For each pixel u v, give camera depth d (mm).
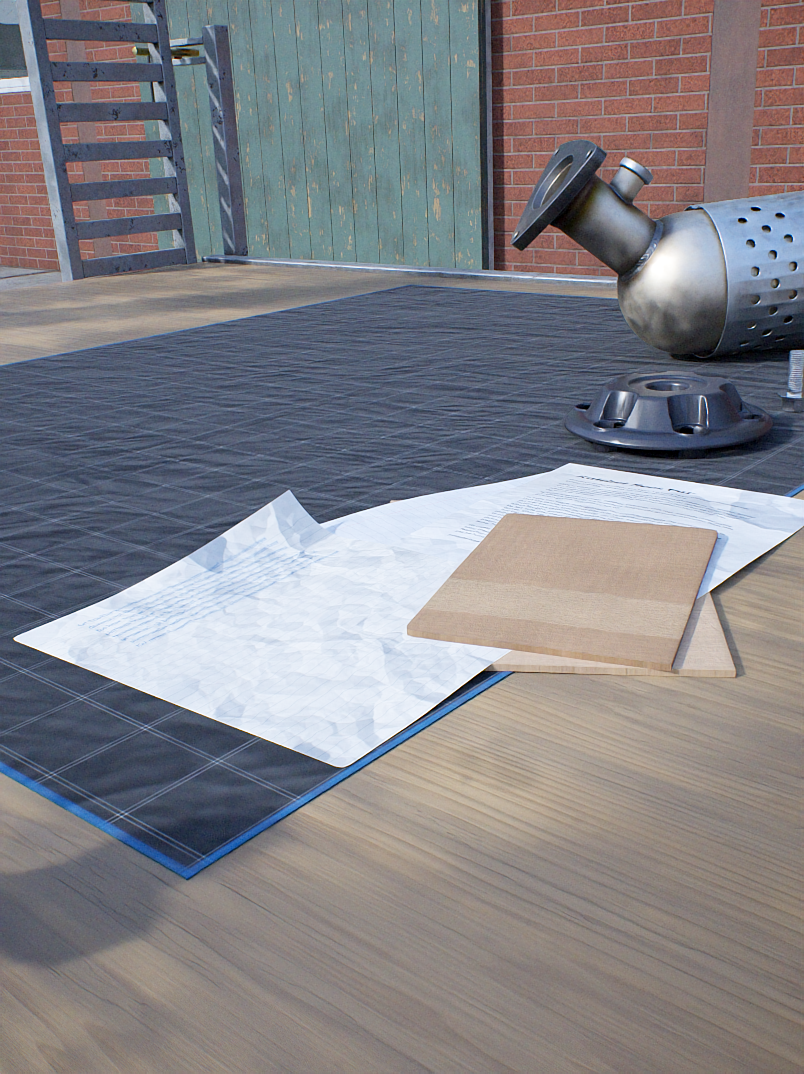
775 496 859
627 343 1458
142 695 600
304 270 2358
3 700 602
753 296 1259
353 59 5178
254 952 411
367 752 534
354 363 1413
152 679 615
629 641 619
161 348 1566
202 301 1989
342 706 577
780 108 4131
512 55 4766
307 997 389
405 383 1292
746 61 4164
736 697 573
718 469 932
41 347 1615
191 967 405
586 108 4617
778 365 1294
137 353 1538
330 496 909
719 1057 358
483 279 2098
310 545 798
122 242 6802
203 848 470
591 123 4621
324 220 5569
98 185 2371
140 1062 366
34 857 471
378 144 5222
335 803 498
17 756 547
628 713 562
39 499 933
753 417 1017
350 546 787
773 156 4193
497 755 530
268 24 5445
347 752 535
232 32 5609
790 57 4061
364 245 5448
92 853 472
